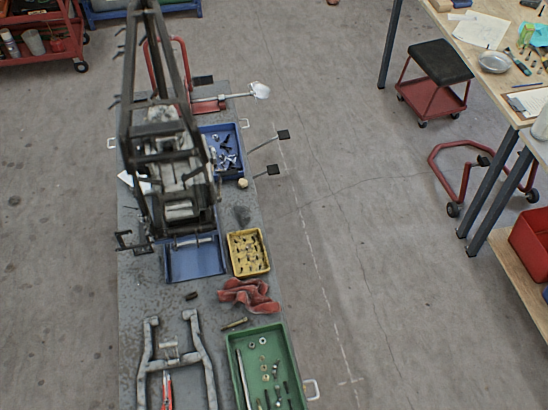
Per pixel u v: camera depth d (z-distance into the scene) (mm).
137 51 3733
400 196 2831
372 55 3674
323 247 2619
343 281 2491
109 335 2323
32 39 3560
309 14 4030
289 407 1584
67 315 2389
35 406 2126
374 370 2209
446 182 2822
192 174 1441
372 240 2644
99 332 2333
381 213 2756
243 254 1946
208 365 1635
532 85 2100
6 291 2473
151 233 1545
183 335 1742
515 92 2068
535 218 2339
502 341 2287
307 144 3099
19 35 3593
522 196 2822
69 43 3531
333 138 3131
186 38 3834
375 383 2173
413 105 3133
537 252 2194
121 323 1773
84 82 3507
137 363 1681
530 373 2194
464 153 3038
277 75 3536
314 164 2993
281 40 3805
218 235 1961
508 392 2143
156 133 1227
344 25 3925
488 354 2249
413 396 2137
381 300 2423
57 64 3641
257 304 1802
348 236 2661
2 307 2419
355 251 2601
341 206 2790
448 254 2584
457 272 2517
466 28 2370
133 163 1299
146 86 3472
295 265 2552
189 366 1673
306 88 3442
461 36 2329
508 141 2072
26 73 3578
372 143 3099
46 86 3483
